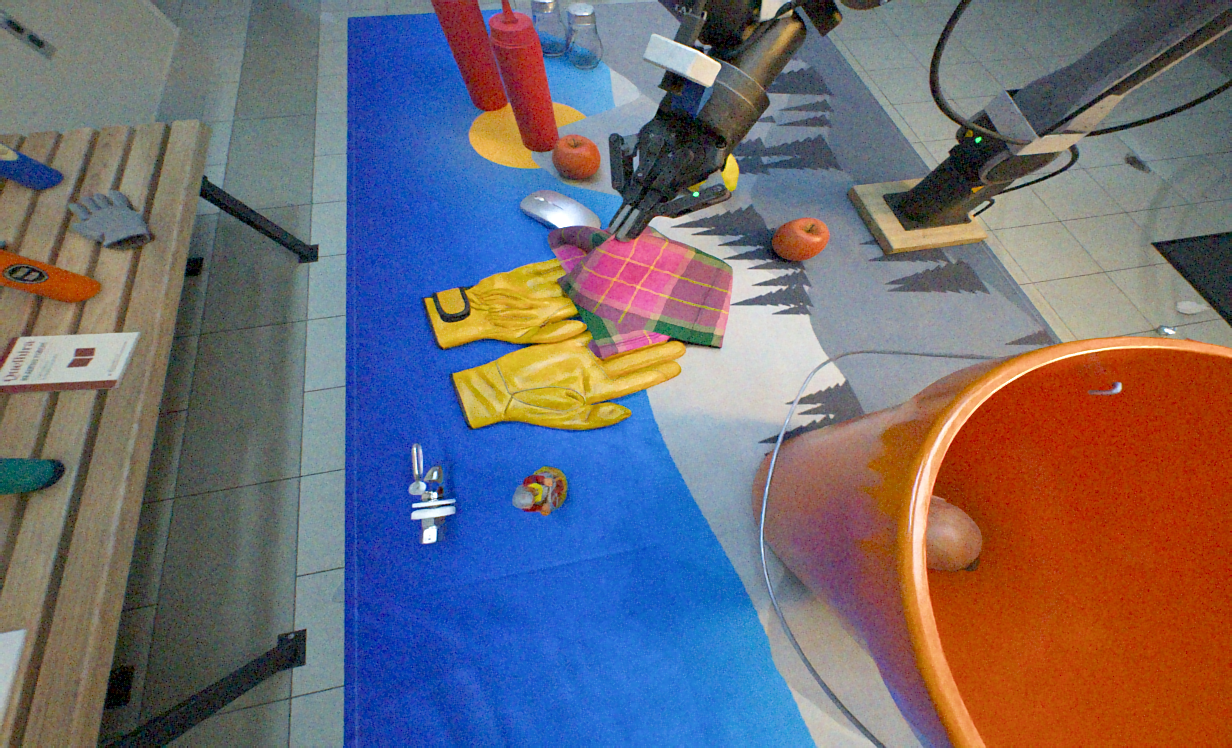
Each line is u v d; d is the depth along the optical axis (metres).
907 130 1.704
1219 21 0.258
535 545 0.365
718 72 0.271
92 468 0.651
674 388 0.431
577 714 0.318
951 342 0.468
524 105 0.486
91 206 0.835
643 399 0.424
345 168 1.487
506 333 0.428
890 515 0.143
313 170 1.478
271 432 1.094
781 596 0.356
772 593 0.277
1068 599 0.269
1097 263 1.456
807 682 0.332
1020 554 0.310
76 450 0.661
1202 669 0.205
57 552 0.606
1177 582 0.232
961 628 0.288
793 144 0.592
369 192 0.522
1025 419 0.271
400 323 0.448
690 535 0.373
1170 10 0.286
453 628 0.337
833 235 0.525
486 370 0.409
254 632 0.915
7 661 0.545
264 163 1.481
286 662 0.868
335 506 1.027
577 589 0.352
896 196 0.529
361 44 0.644
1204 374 0.181
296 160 1.493
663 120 0.318
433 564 0.355
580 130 0.585
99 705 0.554
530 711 0.317
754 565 0.365
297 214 1.394
